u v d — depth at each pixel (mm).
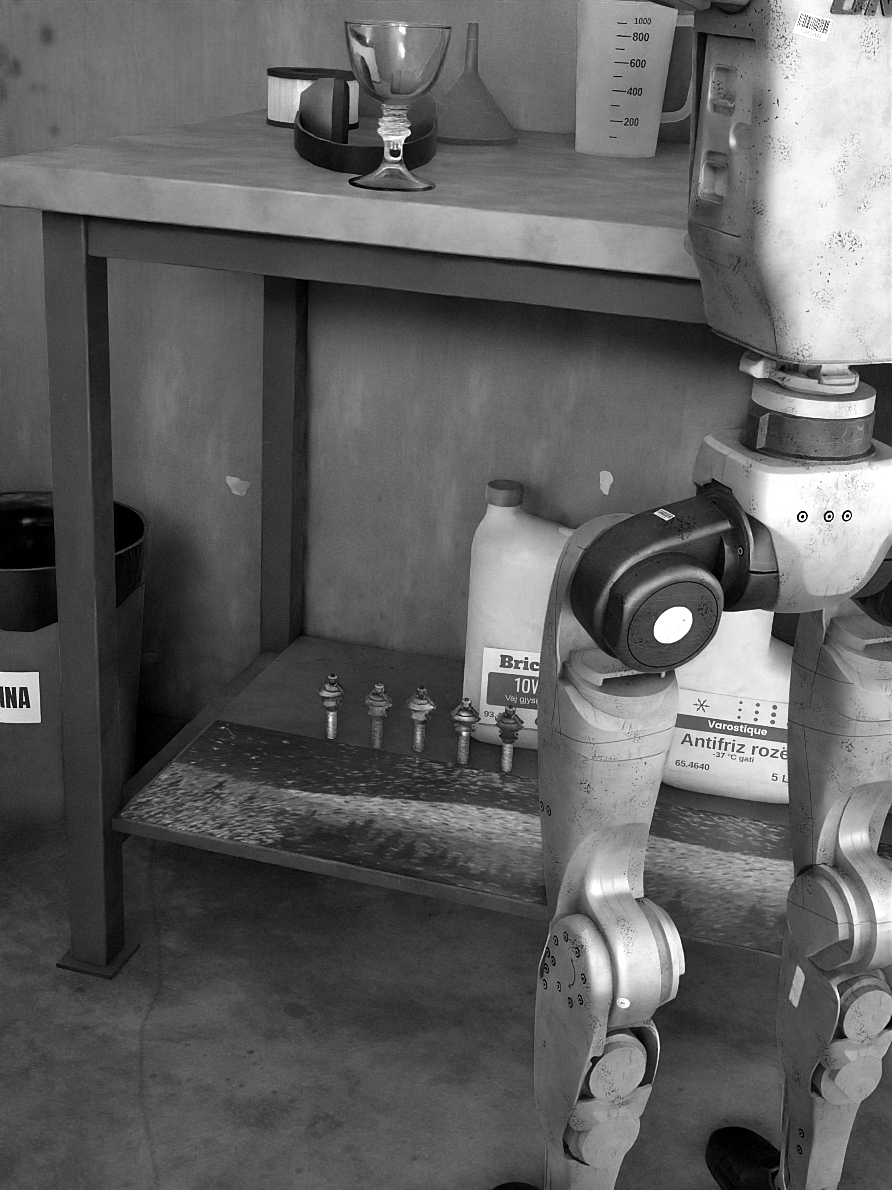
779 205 1012
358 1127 1598
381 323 2104
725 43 1034
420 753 1941
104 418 1605
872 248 1043
